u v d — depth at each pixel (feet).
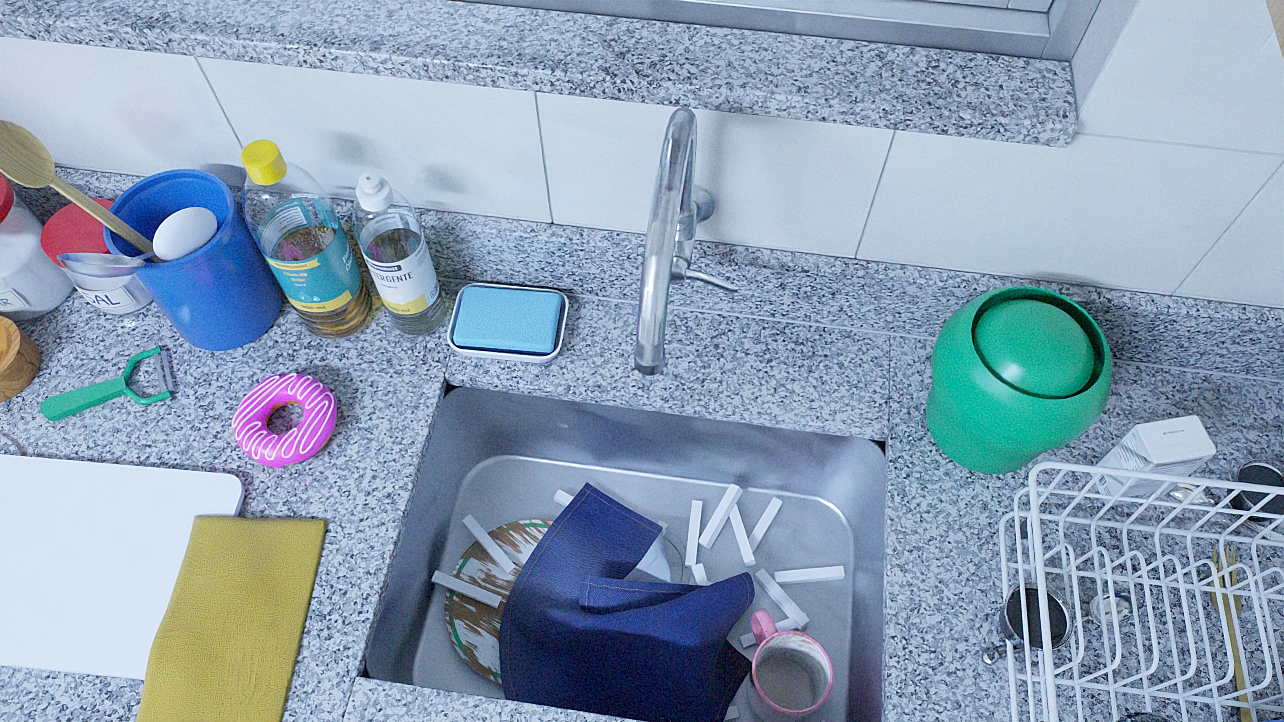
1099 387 2.709
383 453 3.164
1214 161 2.600
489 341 3.289
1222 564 2.892
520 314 3.345
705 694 3.190
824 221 3.055
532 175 3.071
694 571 3.499
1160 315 3.098
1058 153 2.660
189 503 3.029
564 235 3.232
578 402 3.401
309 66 2.714
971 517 3.047
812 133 2.733
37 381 3.307
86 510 3.020
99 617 2.839
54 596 2.874
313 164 3.187
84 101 3.080
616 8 2.705
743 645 3.396
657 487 3.757
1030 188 2.793
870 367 3.340
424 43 2.660
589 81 2.607
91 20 2.711
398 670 3.213
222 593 2.863
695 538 3.600
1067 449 3.173
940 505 3.068
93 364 3.343
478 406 3.500
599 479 3.774
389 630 3.124
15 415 3.237
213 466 3.138
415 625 3.381
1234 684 2.775
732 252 3.195
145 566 2.921
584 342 3.393
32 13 2.728
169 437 3.194
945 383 2.848
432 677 3.374
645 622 3.232
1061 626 2.714
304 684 2.774
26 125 3.232
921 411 3.248
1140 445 2.817
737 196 3.013
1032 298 2.987
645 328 2.183
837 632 3.459
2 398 3.246
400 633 3.233
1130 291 3.115
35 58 2.939
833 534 3.655
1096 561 2.891
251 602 2.866
